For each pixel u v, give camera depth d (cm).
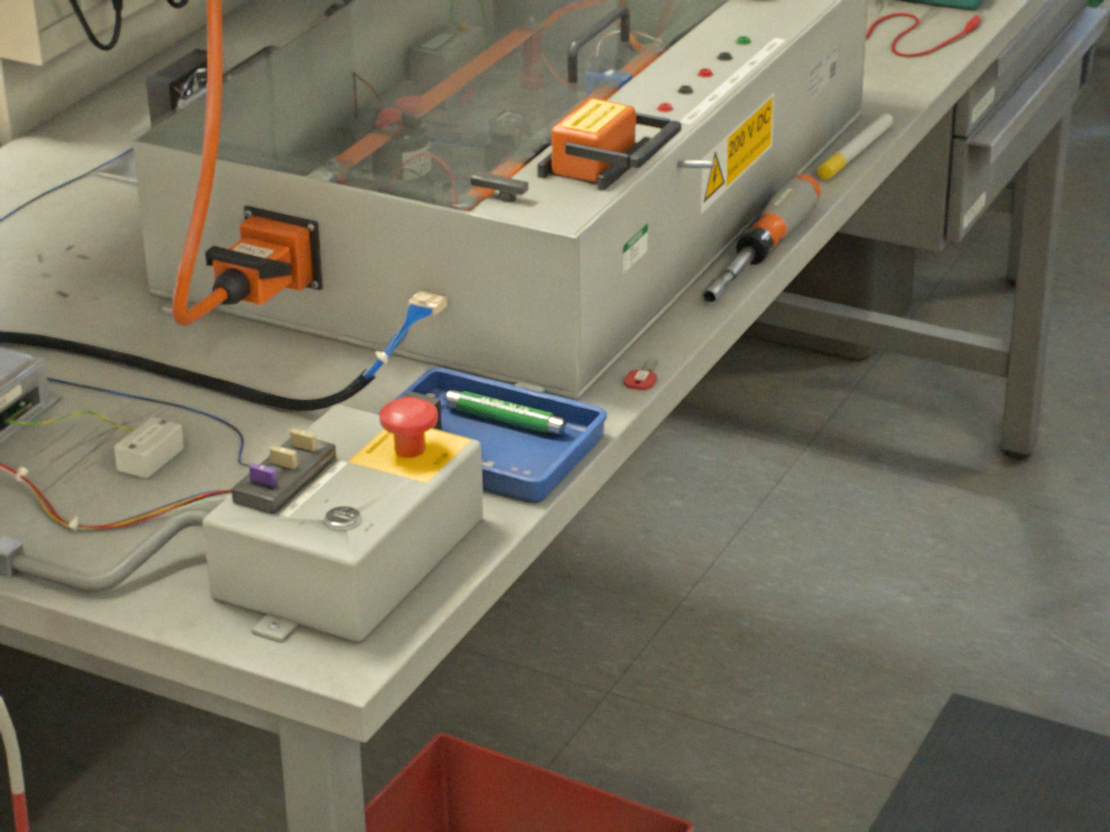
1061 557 308.5
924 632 295.0
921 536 313.0
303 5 257.9
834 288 348.2
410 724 280.8
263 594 160.9
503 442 180.1
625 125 188.0
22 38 222.0
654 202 190.4
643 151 183.6
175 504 171.4
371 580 158.1
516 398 183.4
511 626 297.2
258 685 157.0
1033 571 305.9
